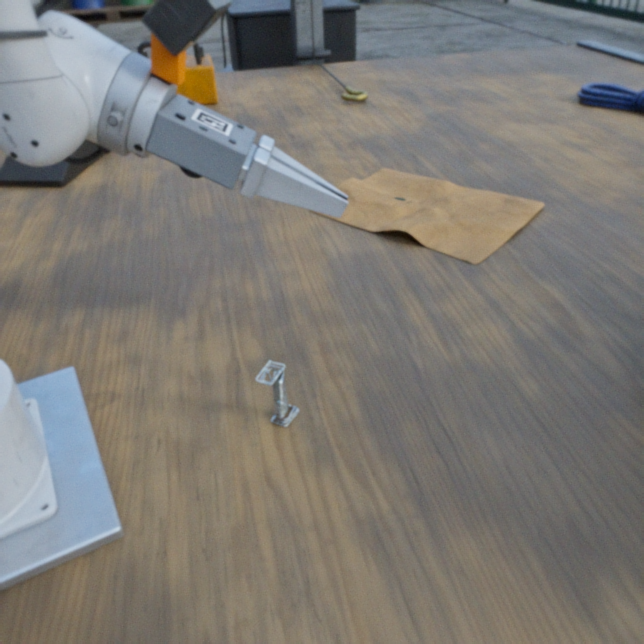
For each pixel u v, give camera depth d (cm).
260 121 113.7
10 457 36.0
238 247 69.7
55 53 38.3
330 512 38.1
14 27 32.6
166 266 66.4
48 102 36.2
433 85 133.7
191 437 44.1
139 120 41.4
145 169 93.4
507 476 40.1
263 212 77.9
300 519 37.8
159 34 38.1
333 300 59.3
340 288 61.2
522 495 38.7
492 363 50.2
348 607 32.8
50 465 40.8
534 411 45.2
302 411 46.1
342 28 177.6
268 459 42.1
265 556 35.6
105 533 36.1
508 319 55.5
